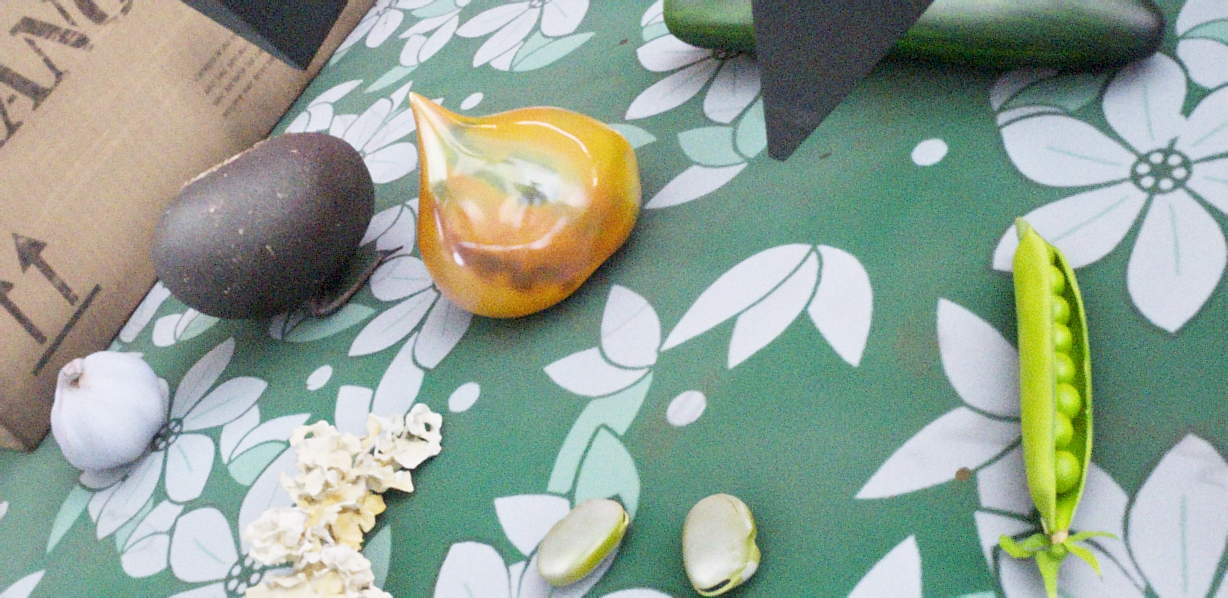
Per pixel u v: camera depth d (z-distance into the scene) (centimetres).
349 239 42.8
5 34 50.0
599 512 27.8
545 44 51.6
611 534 27.4
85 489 45.3
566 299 36.7
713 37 39.8
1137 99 28.2
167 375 48.4
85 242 53.3
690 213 36.4
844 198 32.6
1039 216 27.6
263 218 40.3
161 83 56.9
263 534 31.9
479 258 35.2
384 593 30.8
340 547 31.4
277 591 31.3
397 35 63.2
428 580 30.9
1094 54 28.7
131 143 55.4
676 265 34.8
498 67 52.6
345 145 42.9
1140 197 25.8
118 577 39.2
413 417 35.1
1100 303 24.5
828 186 33.4
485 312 36.6
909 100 34.1
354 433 37.8
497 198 34.7
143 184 56.0
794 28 7.2
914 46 33.1
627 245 36.9
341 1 12.1
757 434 28.0
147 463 44.0
